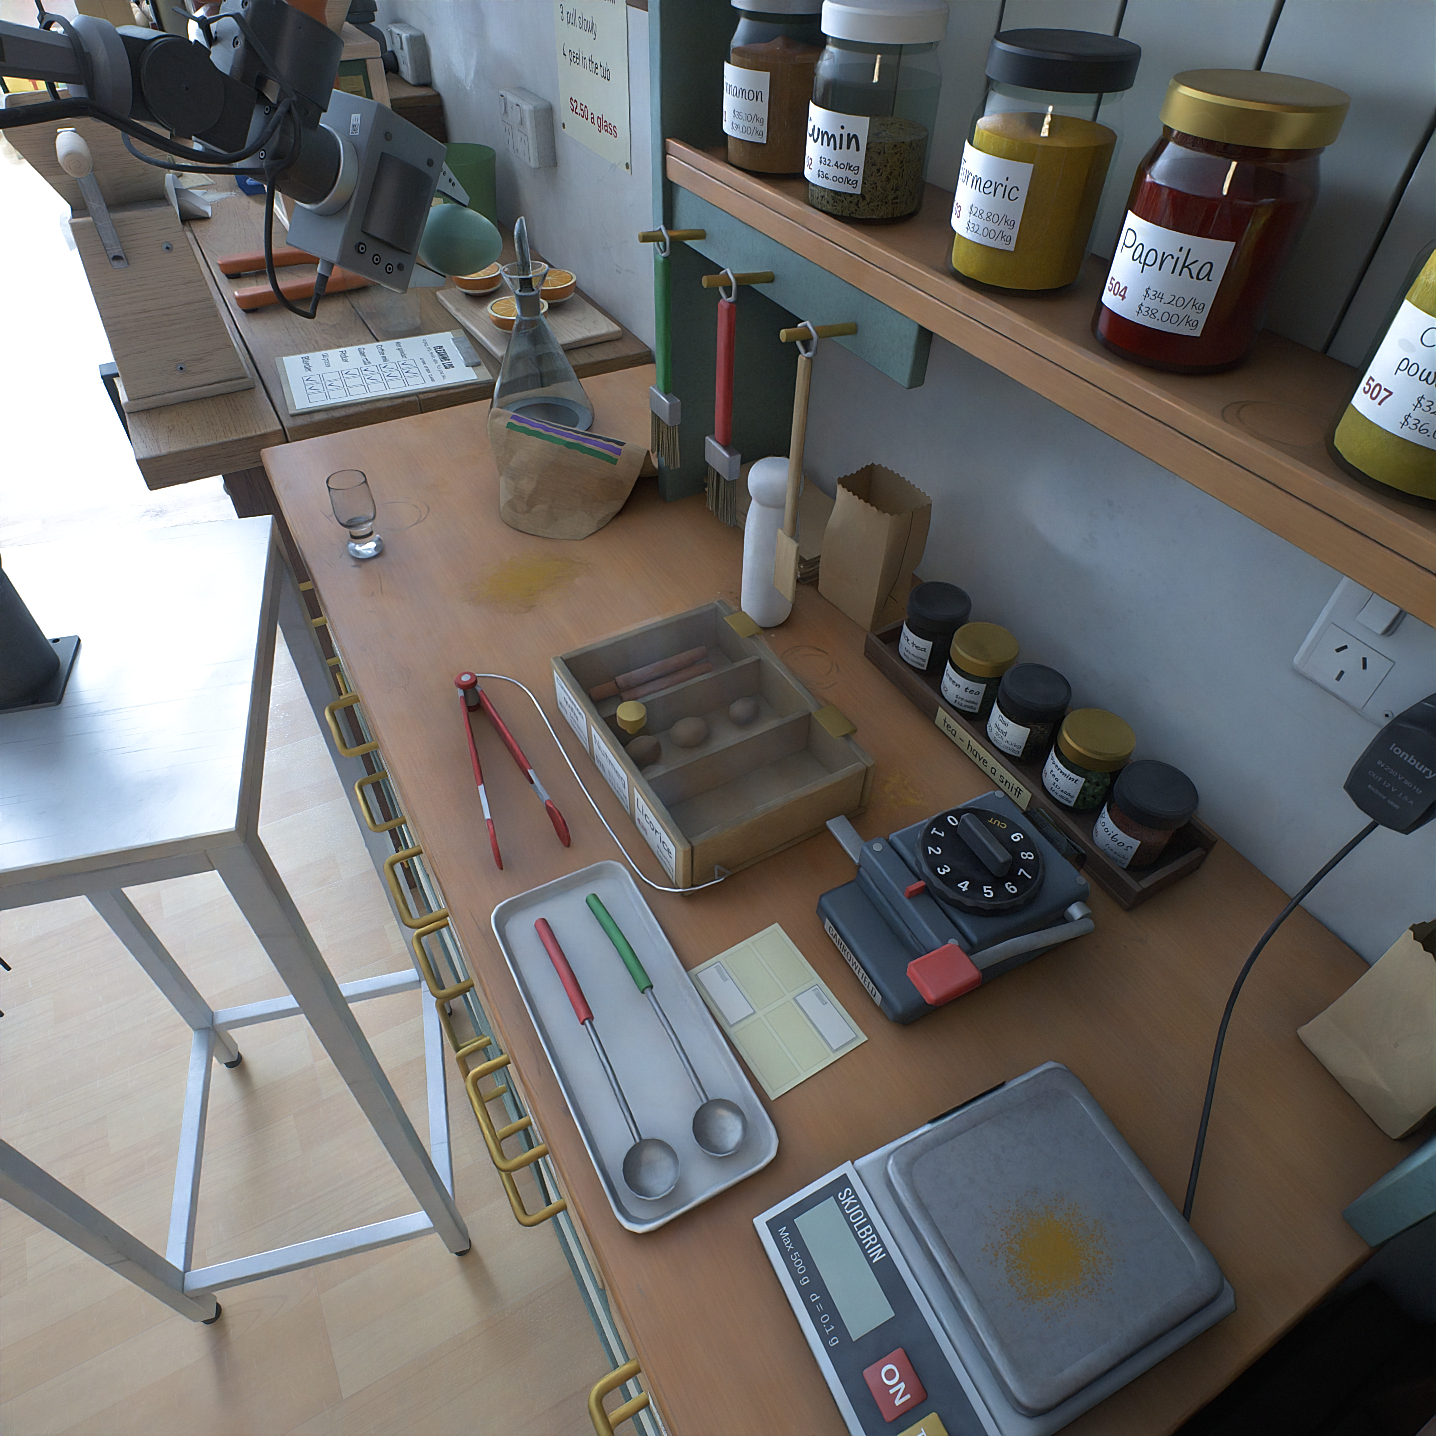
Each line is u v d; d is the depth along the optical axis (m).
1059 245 0.498
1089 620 0.701
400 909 0.729
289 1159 1.332
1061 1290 0.410
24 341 3.258
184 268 0.986
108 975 1.531
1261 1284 0.450
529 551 0.871
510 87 1.332
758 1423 0.408
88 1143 1.340
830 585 0.814
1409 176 0.421
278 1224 1.271
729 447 0.724
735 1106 0.495
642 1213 0.465
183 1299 1.105
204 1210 1.281
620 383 1.125
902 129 0.587
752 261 0.669
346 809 1.792
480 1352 1.172
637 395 1.104
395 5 1.671
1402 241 0.429
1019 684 0.652
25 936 1.578
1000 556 0.763
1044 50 0.440
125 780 0.622
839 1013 0.546
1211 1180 0.485
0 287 3.607
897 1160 0.448
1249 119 0.377
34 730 0.653
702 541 0.891
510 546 0.878
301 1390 1.138
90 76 0.537
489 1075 1.428
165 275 0.982
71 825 0.594
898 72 0.669
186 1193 1.174
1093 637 0.703
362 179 0.696
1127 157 0.535
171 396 1.058
